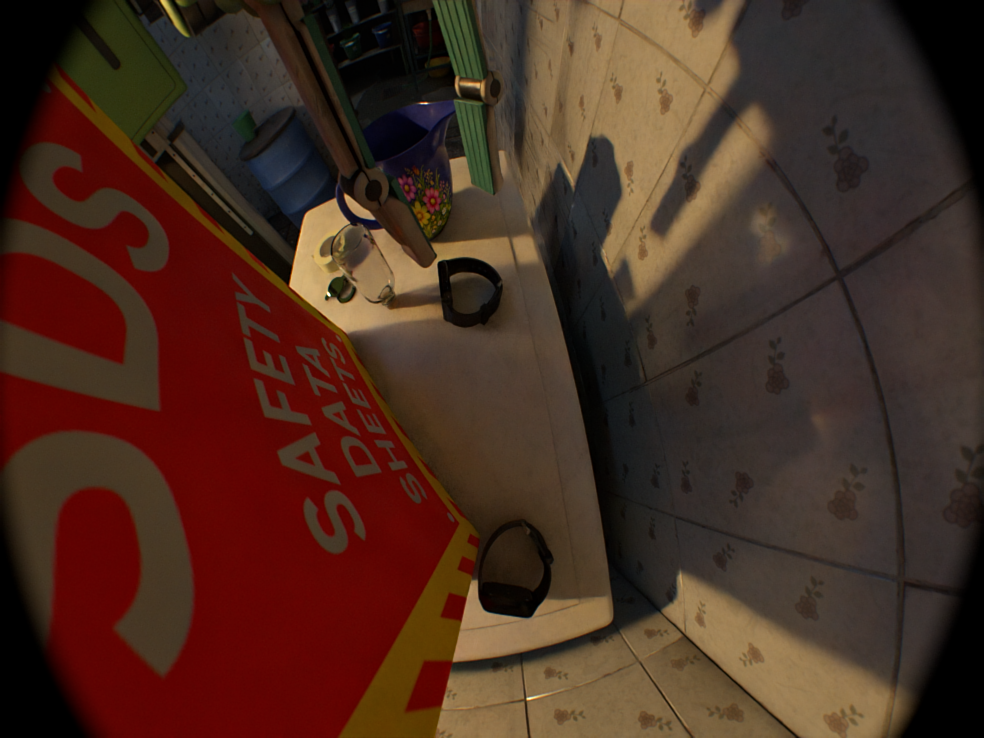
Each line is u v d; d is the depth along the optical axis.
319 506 0.070
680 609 0.206
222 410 0.051
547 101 0.360
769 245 0.096
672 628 0.209
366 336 0.258
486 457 0.223
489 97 0.098
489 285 0.267
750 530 0.125
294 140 0.808
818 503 0.072
